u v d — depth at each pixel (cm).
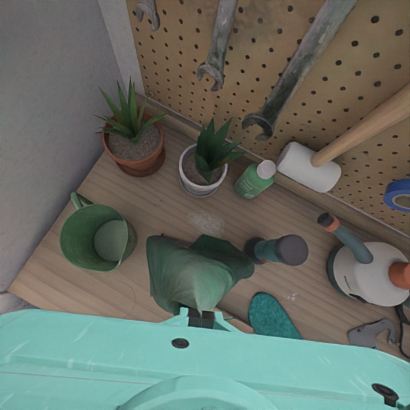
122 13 36.2
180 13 29.2
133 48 42.1
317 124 34.8
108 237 51.0
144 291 49.9
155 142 48.6
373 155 35.0
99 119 52.0
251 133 44.5
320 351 10.9
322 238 57.7
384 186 40.1
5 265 46.8
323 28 19.4
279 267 54.7
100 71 44.6
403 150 31.7
